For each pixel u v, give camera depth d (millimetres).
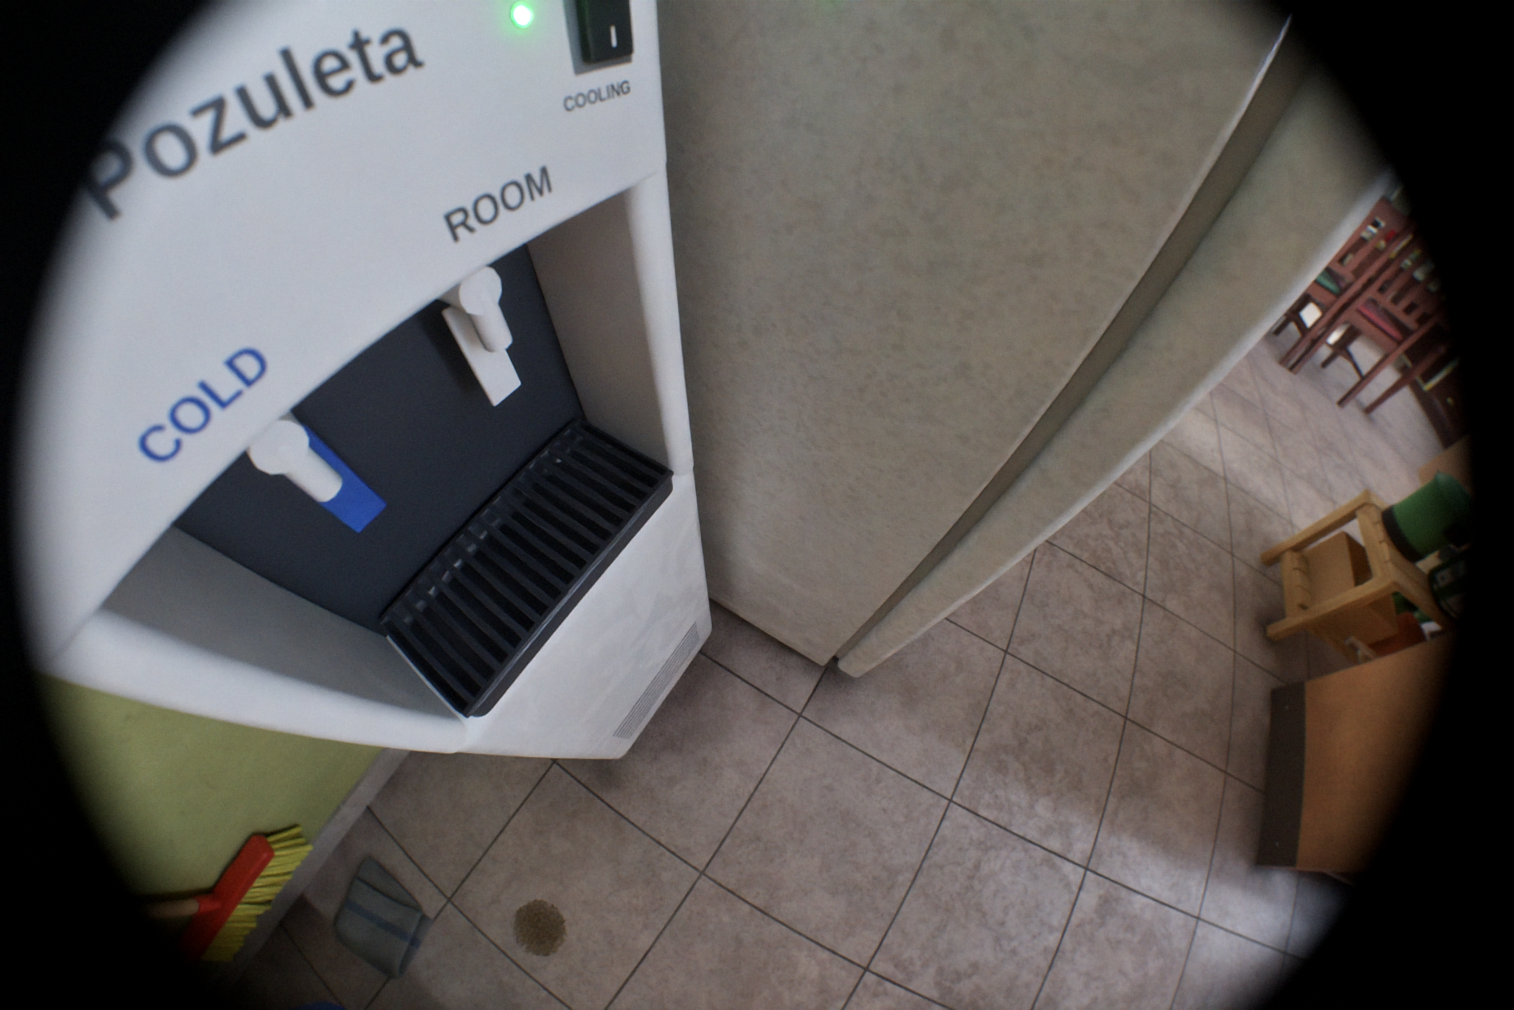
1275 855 527
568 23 107
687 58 180
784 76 168
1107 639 862
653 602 471
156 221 53
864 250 217
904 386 268
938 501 325
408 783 681
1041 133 133
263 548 189
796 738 770
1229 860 576
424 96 90
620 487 374
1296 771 589
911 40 132
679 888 627
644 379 301
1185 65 88
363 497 203
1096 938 542
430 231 115
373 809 646
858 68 150
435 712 247
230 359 82
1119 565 963
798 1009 519
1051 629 879
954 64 131
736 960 564
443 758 714
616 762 737
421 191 106
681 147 223
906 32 130
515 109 114
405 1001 469
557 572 331
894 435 303
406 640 291
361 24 66
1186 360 157
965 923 585
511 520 327
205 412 80
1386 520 590
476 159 114
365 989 466
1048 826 665
